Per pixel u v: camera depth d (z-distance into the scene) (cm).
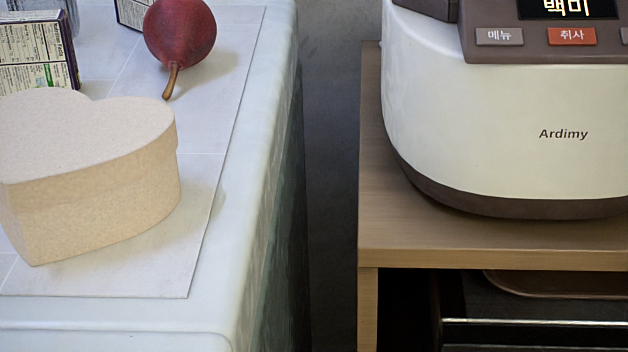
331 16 104.6
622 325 77.5
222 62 80.1
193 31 75.0
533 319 78.1
